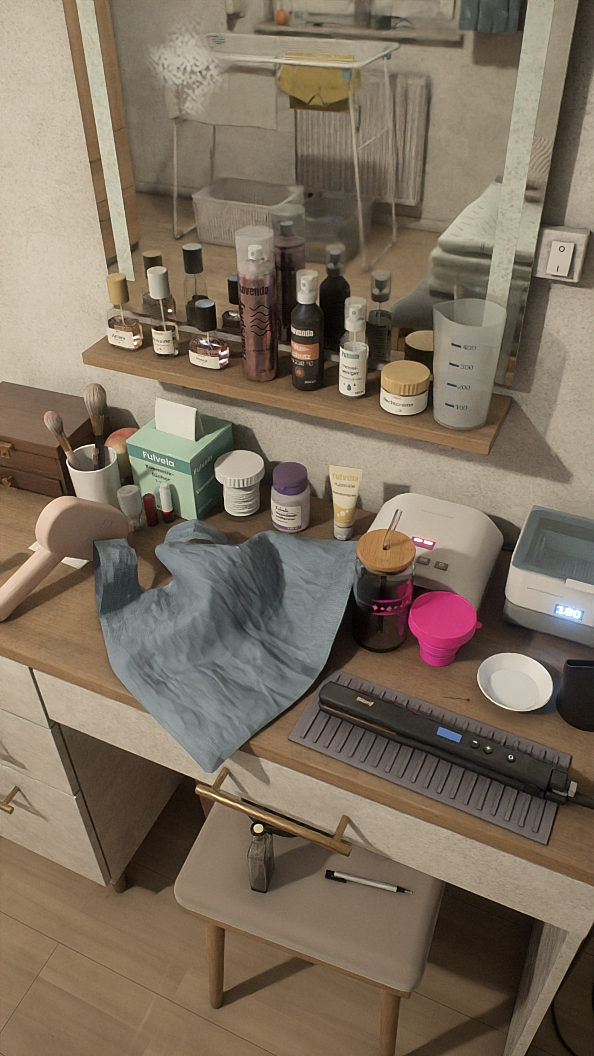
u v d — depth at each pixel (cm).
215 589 101.8
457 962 145.3
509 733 92.6
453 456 114.0
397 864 112.6
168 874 159.0
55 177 114.1
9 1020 139.1
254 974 144.3
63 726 117.0
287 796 97.0
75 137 108.9
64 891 156.7
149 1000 141.3
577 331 95.8
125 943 148.9
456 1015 138.5
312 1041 135.9
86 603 110.5
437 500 113.2
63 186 114.5
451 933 149.3
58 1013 139.9
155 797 154.1
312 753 91.3
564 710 93.6
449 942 148.0
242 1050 135.0
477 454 112.1
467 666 100.7
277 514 119.6
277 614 107.0
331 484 115.4
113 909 153.8
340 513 116.8
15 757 126.1
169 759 104.3
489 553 108.4
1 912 153.7
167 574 114.7
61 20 99.7
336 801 92.9
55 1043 136.3
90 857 138.9
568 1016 138.0
